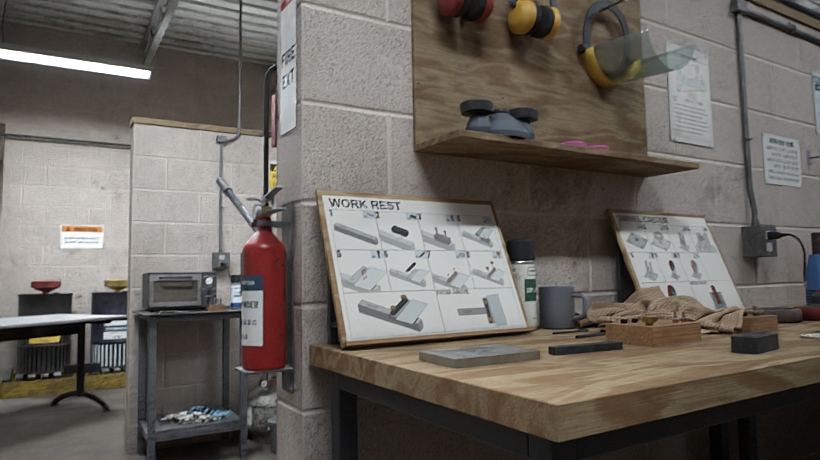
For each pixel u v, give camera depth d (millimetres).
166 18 5132
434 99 1331
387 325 1090
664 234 1663
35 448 3589
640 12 1770
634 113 1698
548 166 1509
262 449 3524
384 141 1269
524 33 1427
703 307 1255
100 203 6245
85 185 6184
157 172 3679
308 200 1171
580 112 1579
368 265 1130
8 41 5916
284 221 1194
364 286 1105
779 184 2113
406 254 1186
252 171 3995
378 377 896
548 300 1356
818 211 2256
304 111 1179
